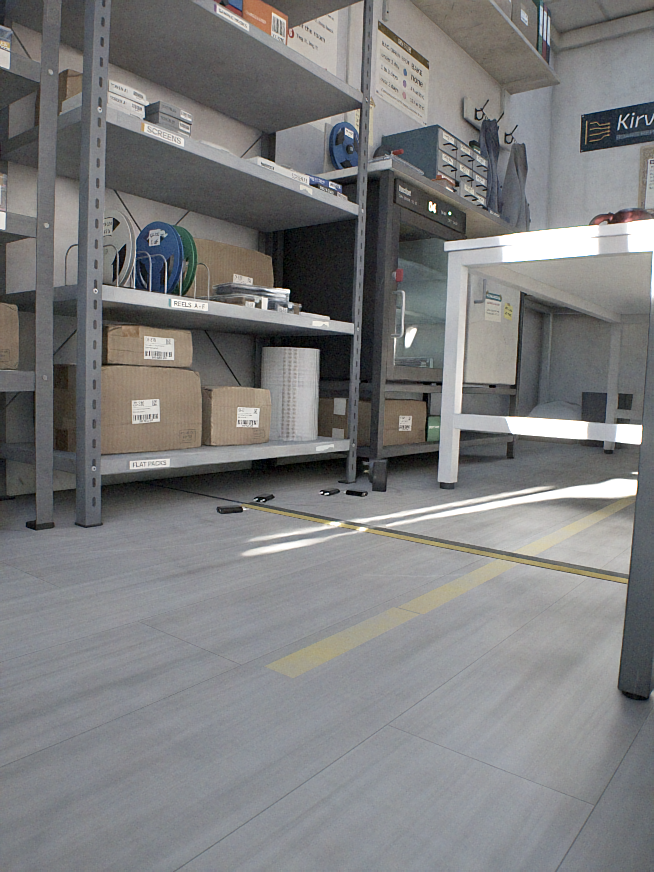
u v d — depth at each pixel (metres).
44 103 1.149
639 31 3.746
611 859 0.400
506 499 1.758
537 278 2.227
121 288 1.275
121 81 1.690
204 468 2.029
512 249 1.730
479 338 2.447
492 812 0.448
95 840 0.404
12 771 0.471
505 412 3.879
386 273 1.911
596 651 0.739
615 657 0.723
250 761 0.502
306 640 0.749
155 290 1.490
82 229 1.213
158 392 1.438
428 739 0.543
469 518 1.485
